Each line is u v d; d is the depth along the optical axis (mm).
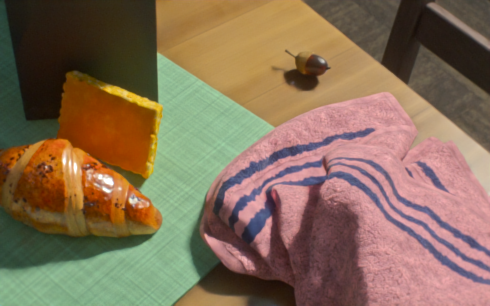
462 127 1771
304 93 737
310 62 737
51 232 619
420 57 1908
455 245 591
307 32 790
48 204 601
